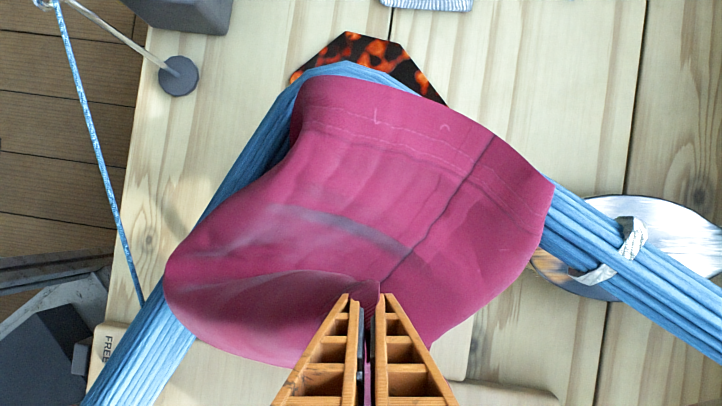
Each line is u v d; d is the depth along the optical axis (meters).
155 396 0.226
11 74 1.118
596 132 0.342
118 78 1.104
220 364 0.333
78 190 1.104
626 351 0.338
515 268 0.211
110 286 0.358
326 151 0.174
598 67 0.343
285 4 0.355
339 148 0.175
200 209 0.356
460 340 0.326
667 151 0.340
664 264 0.199
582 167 0.342
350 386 0.091
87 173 1.103
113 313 0.357
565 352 0.341
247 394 0.332
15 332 0.844
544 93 0.345
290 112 0.206
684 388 0.336
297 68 0.354
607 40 0.343
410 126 0.184
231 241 0.194
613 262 0.200
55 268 0.816
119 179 1.099
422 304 0.226
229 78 0.356
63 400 0.837
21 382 0.841
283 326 0.143
